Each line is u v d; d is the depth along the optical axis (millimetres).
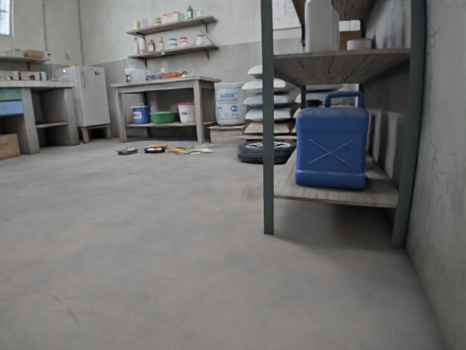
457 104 445
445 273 455
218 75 3369
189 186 1429
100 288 619
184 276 666
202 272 681
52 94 3302
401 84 833
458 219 427
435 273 501
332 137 832
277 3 2917
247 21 3085
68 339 461
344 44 1333
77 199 1277
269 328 494
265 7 700
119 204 1193
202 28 3285
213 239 850
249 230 902
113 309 549
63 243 839
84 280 648
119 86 3208
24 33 3064
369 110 1503
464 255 393
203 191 1335
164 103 3729
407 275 617
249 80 3255
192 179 1565
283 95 2499
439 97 528
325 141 843
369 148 1466
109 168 1949
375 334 457
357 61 782
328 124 823
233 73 3299
